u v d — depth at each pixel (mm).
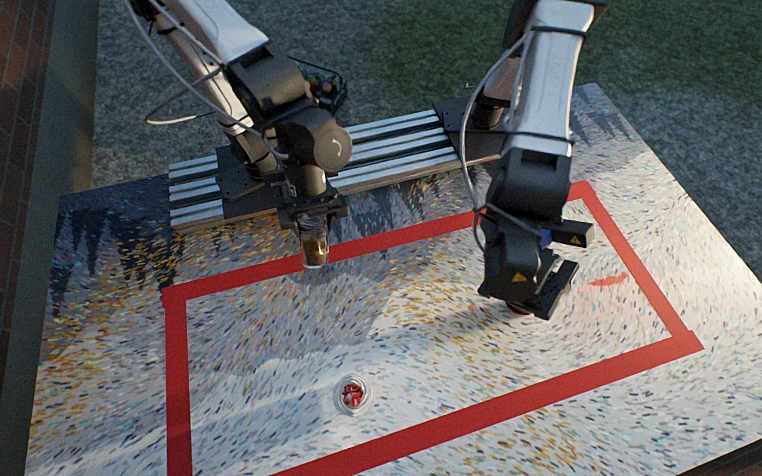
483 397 623
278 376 630
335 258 736
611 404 623
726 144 1898
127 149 1778
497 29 2305
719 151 1874
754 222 1676
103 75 2016
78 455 568
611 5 2462
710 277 739
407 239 761
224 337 658
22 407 1043
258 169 722
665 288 725
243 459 571
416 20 2326
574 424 607
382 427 597
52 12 1765
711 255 762
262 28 2247
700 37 2322
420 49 2193
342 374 634
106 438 580
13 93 1357
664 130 1933
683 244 773
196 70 550
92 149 1772
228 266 722
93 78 1975
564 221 518
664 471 579
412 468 572
